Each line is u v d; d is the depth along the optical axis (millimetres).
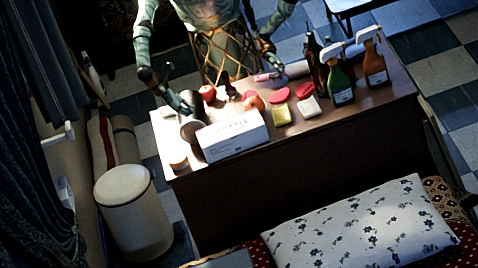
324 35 5707
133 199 4473
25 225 2220
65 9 6346
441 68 5186
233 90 4083
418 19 5575
